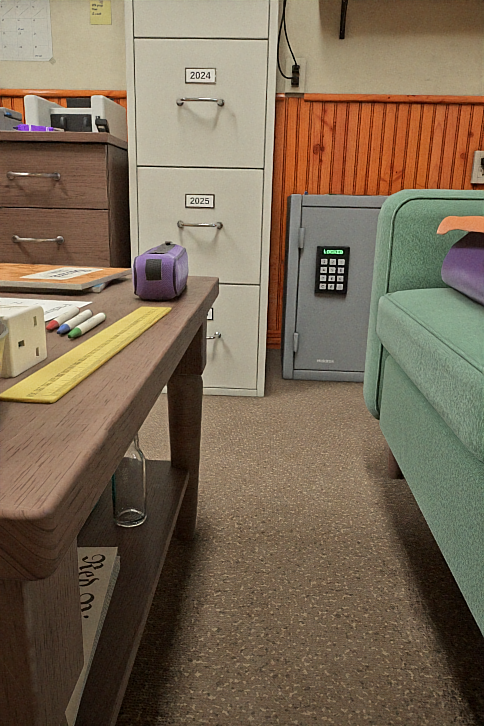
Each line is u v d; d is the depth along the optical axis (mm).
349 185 2183
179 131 1561
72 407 323
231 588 874
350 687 699
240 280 1662
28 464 252
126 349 453
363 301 1853
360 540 1009
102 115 1835
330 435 1471
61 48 2108
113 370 396
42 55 2116
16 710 260
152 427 1495
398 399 985
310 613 824
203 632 783
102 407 324
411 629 798
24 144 1554
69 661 300
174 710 661
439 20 2017
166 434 1452
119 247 1721
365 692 692
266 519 1069
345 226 1793
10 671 254
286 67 2067
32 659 253
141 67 1523
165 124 1558
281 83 2099
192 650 750
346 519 1076
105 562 656
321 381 1926
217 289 900
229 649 754
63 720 310
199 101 1497
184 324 557
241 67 1510
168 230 1634
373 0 2012
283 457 1335
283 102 2116
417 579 906
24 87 2151
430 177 2160
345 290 1833
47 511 216
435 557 964
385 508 1119
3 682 256
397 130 2122
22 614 245
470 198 1041
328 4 2022
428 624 808
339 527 1048
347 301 1856
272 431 1488
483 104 2082
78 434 285
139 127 1564
